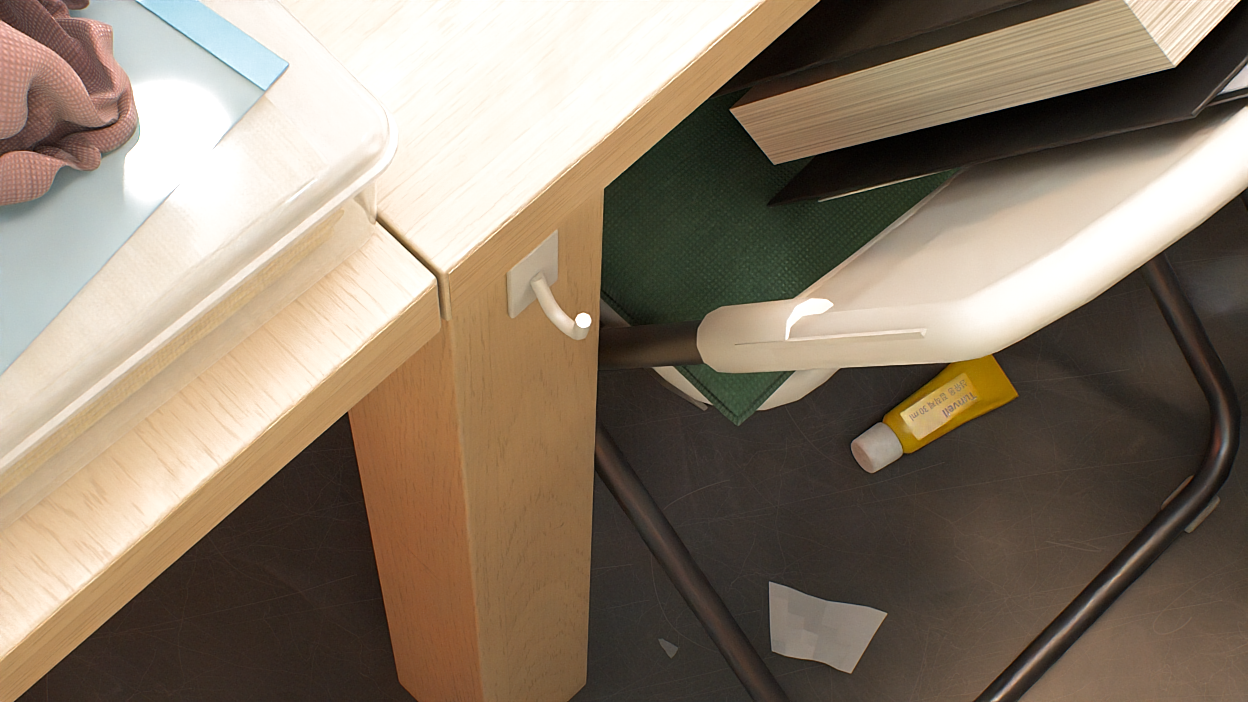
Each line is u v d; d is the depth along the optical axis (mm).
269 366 903
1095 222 897
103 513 882
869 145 1165
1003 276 902
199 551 1655
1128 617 1651
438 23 954
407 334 931
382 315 911
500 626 1369
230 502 918
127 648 1631
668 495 1675
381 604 1644
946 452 1689
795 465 1684
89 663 1627
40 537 879
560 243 1024
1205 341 1631
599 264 1076
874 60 1079
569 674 1569
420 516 1260
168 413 896
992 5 957
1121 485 1683
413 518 1274
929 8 1018
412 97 943
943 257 990
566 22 955
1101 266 889
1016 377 1709
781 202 1189
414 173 931
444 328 1007
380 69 946
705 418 1695
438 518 1234
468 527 1204
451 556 1269
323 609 1643
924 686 1632
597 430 1419
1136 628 1648
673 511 1671
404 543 1329
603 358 1205
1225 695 1633
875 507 1674
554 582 1388
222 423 895
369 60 948
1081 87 974
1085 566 1662
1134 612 1652
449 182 930
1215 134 903
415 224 924
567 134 938
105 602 897
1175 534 1650
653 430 1691
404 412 1144
